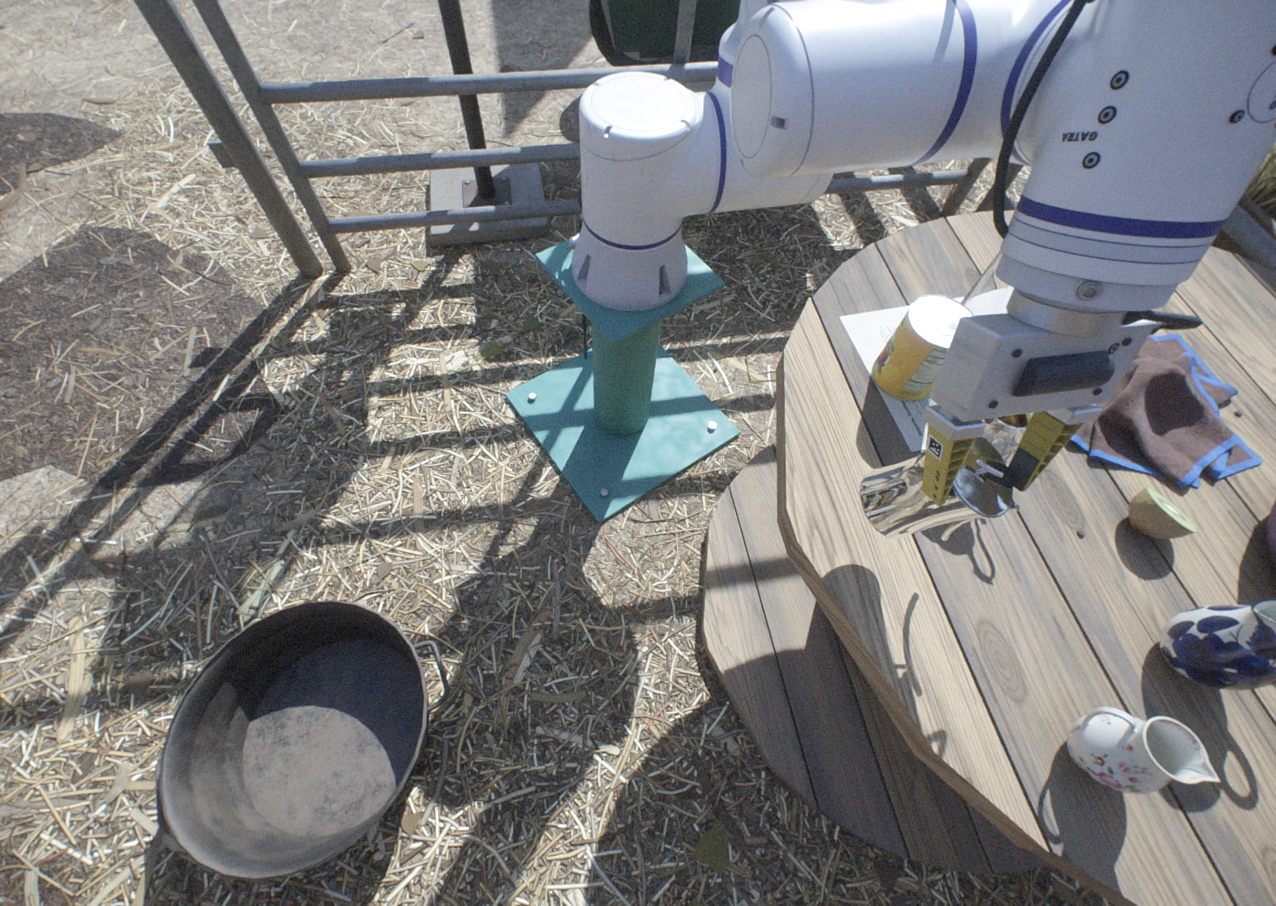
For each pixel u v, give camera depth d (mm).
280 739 1044
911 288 795
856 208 1823
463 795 1018
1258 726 540
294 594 1176
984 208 1687
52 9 2182
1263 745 532
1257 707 548
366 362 1462
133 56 2062
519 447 1360
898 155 395
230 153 1275
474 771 1036
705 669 1136
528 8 2344
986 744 522
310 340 1490
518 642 1147
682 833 1003
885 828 984
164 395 1391
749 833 1007
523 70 2128
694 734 1079
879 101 357
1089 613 584
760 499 1274
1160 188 304
